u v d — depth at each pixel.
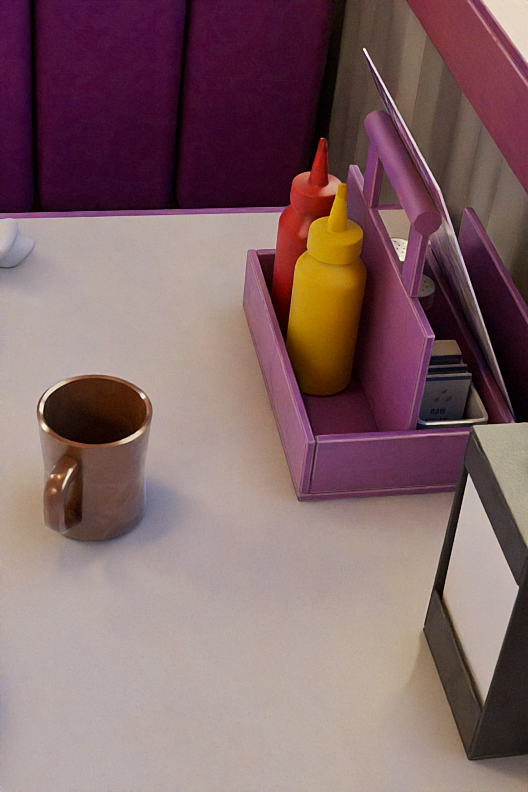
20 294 1.216
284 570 0.980
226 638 0.926
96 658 0.903
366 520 1.027
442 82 1.359
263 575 0.974
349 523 1.023
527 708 0.837
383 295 1.062
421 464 1.034
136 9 1.629
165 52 1.682
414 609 0.961
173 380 1.139
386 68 1.550
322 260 1.048
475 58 1.240
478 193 1.285
